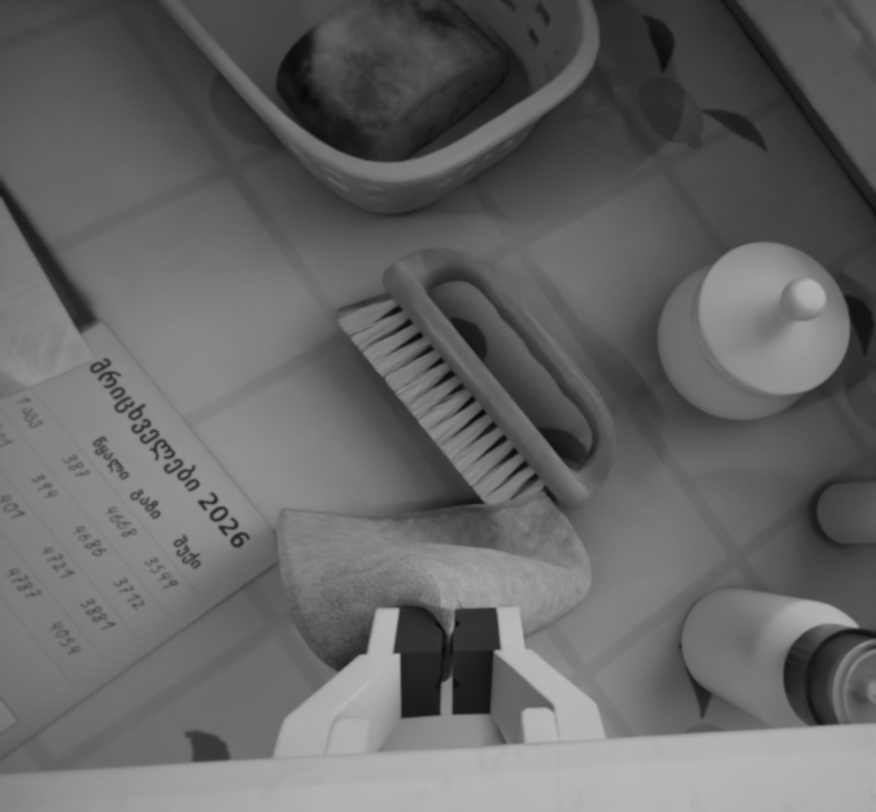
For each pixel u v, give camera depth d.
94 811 0.074
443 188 0.310
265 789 0.078
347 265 0.317
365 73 0.290
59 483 0.277
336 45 0.290
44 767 0.261
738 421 0.346
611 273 0.345
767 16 0.277
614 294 0.343
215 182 0.311
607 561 0.320
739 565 0.333
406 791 0.080
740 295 0.273
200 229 0.306
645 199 0.355
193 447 0.290
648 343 0.342
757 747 0.091
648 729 0.311
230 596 0.284
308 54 0.290
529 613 0.196
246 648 0.282
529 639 0.307
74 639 0.269
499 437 0.280
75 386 0.284
